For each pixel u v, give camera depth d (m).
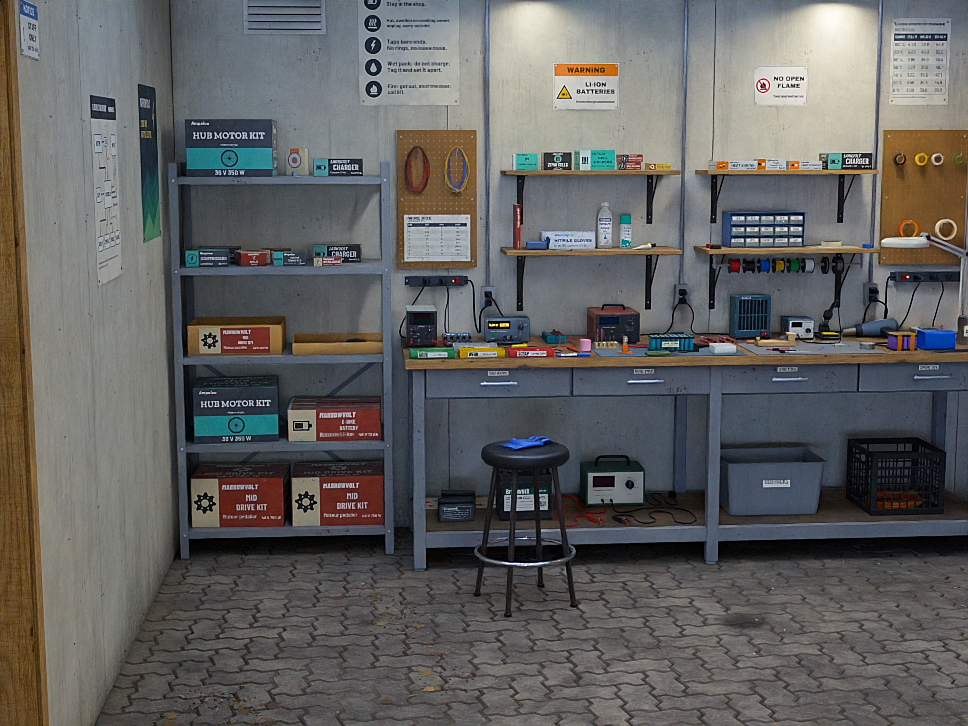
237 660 4.911
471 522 6.119
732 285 6.615
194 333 6.059
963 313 6.388
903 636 5.162
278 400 6.324
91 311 4.390
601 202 6.512
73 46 4.173
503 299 6.541
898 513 6.223
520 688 4.650
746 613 5.403
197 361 6.022
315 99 6.345
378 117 6.378
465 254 6.471
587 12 6.384
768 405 6.712
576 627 5.248
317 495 6.197
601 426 6.664
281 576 5.888
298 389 6.527
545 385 5.886
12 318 3.465
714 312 6.627
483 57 6.376
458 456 6.631
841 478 6.793
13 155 3.418
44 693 3.644
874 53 6.511
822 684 4.695
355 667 4.850
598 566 6.022
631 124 6.471
